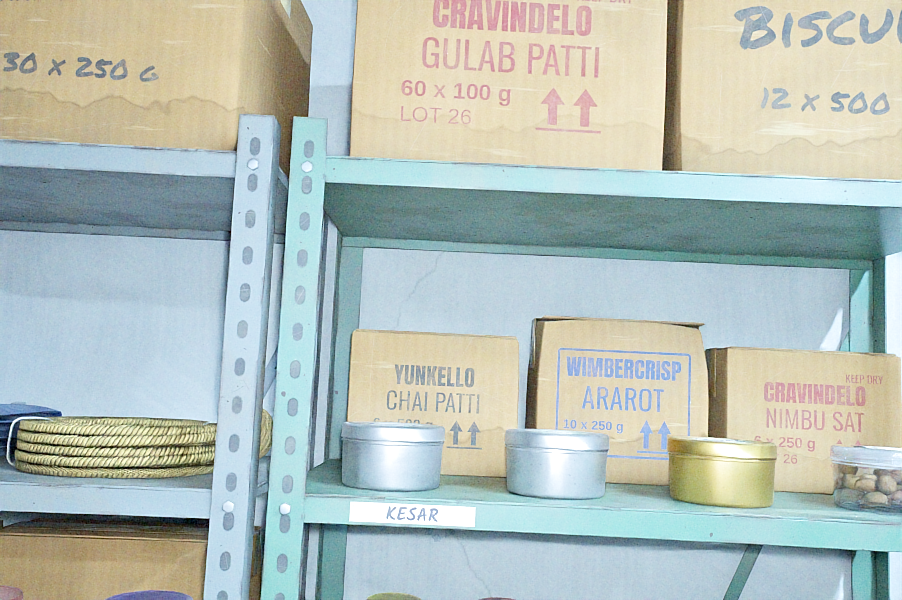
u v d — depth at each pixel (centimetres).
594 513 86.8
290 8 115.1
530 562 128.9
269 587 85.5
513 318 132.6
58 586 111.3
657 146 95.4
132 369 131.5
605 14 96.6
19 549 111.7
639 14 96.7
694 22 97.1
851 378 111.7
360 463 92.0
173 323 132.3
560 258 133.6
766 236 116.6
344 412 129.2
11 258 133.2
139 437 93.0
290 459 86.8
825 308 133.0
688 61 96.6
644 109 95.7
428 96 94.8
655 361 112.0
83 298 132.6
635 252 131.4
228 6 95.2
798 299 133.2
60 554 111.6
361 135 94.1
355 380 111.2
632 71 96.0
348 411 110.9
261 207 89.4
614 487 106.0
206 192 105.1
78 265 133.1
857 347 130.5
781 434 111.3
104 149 90.4
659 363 111.9
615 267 133.5
